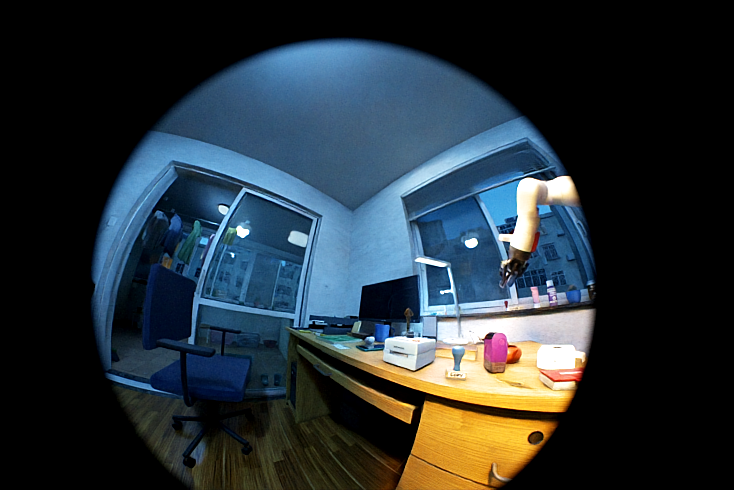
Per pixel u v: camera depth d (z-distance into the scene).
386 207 1.325
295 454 0.396
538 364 0.088
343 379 0.383
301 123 0.668
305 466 0.331
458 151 0.616
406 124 0.606
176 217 1.075
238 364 0.594
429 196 0.918
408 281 0.825
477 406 0.112
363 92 0.396
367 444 0.516
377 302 0.993
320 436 0.572
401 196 1.189
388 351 0.314
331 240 1.561
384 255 1.238
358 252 1.582
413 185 1.046
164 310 0.304
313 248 1.450
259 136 0.714
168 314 0.330
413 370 0.246
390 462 0.362
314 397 0.789
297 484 0.221
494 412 0.086
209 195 1.290
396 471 0.298
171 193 0.923
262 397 0.867
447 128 0.507
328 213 1.588
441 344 0.391
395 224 1.185
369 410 0.670
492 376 0.138
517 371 0.115
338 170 1.227
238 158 0.836
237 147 0.756
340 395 0.928
